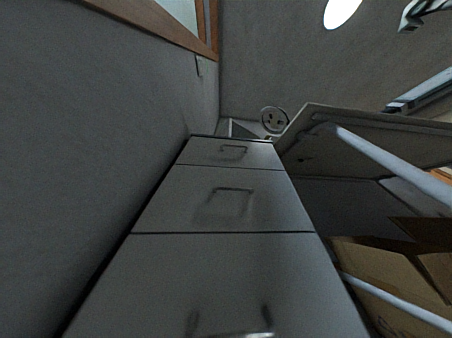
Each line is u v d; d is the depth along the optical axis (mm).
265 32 873
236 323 115
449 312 164
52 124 96
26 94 83
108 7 121
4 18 72
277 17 806
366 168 668
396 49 956
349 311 131
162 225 174
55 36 93
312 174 773
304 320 122
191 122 451
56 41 94
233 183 256
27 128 85
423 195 859
